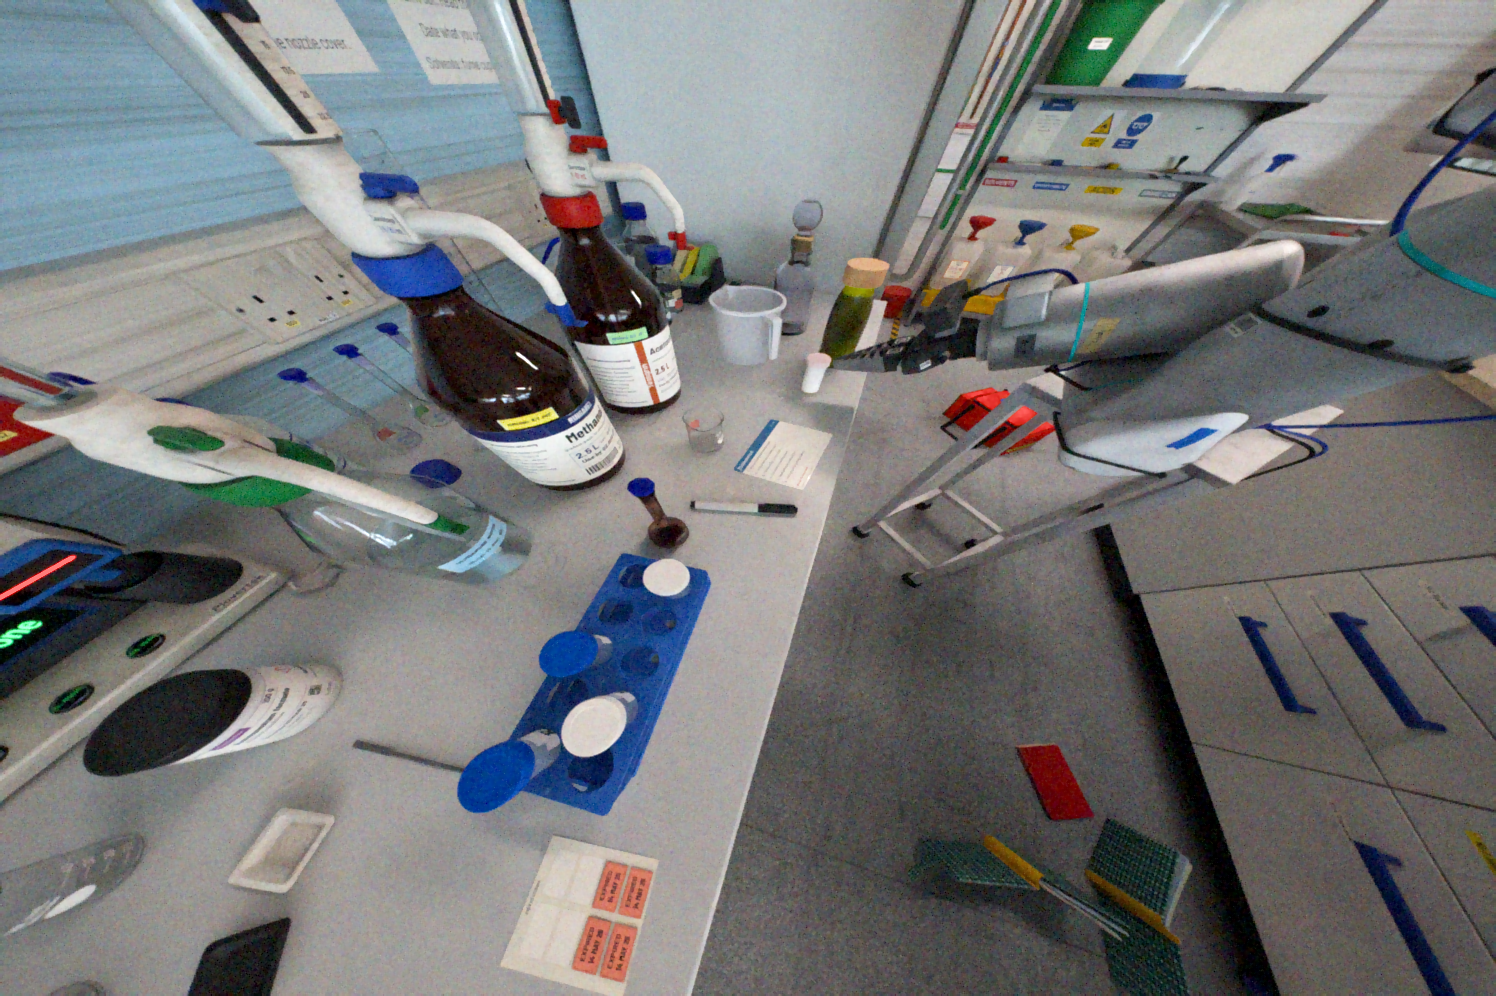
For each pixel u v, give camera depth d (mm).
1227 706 835
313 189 176
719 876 237
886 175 637
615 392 490
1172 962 636
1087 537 1375
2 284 263
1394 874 578
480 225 183
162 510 393
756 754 279
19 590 224
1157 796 886
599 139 270
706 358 649
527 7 543
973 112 1642
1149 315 298
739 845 818
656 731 287
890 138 592
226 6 125
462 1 472
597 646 237
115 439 147
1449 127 289
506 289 675
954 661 1079
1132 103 1516
